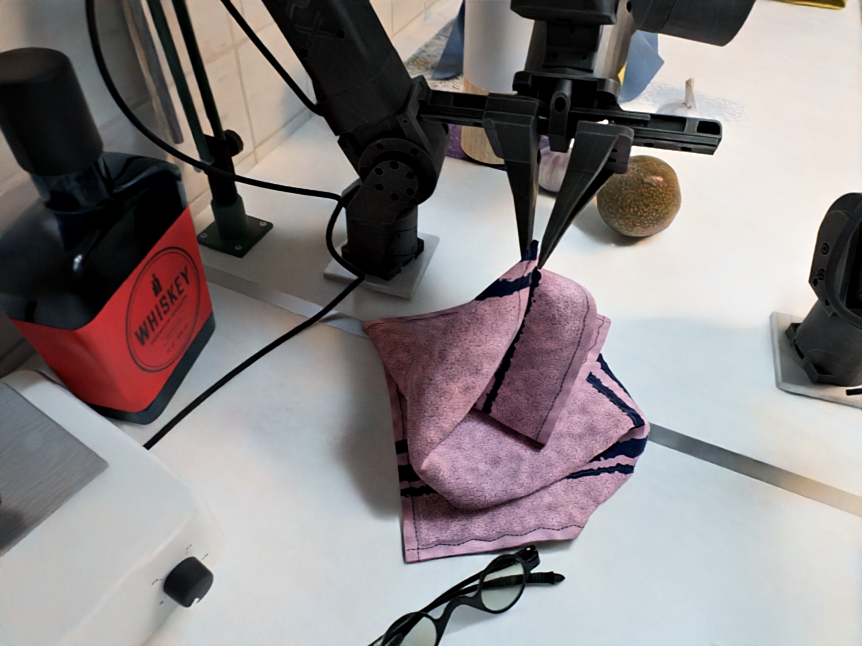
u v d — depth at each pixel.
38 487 0.326
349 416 0.450
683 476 0.426
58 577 0.301
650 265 0.576
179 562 0.333
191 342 0.465
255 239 0.572
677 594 0.372
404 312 0.523
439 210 0.622
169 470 0.344
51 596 0.295
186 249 0.434
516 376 0.405
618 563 0.383
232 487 0.409
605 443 0.416
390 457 0.428
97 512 0.324
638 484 0.421
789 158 0.713
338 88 0.427
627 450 0.422
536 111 0.346
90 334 0.357
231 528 0.390
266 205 0.617
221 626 0.350
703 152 0.346
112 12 0.448
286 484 0.411
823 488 0.423
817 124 0.769
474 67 0.607
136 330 0.394
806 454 0.442
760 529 0.402
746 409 0.467
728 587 0.376
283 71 0.422
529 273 0.353
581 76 0.335
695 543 0.394
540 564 0.381
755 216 0.634
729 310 0.539
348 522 0.395
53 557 0.308
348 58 0.411
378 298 0.534
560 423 0.435
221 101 0.584
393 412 0.449
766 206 0.647
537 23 0.359
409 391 0.396
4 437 0.345
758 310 0.540
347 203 0.512
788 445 0.447
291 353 0.488
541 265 0.359
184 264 0.435
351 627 0.353
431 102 0.381
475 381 0.372
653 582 0.376
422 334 0.487
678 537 0.396
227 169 0.522
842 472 0.433
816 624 0.363
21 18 0.390
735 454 0.439
